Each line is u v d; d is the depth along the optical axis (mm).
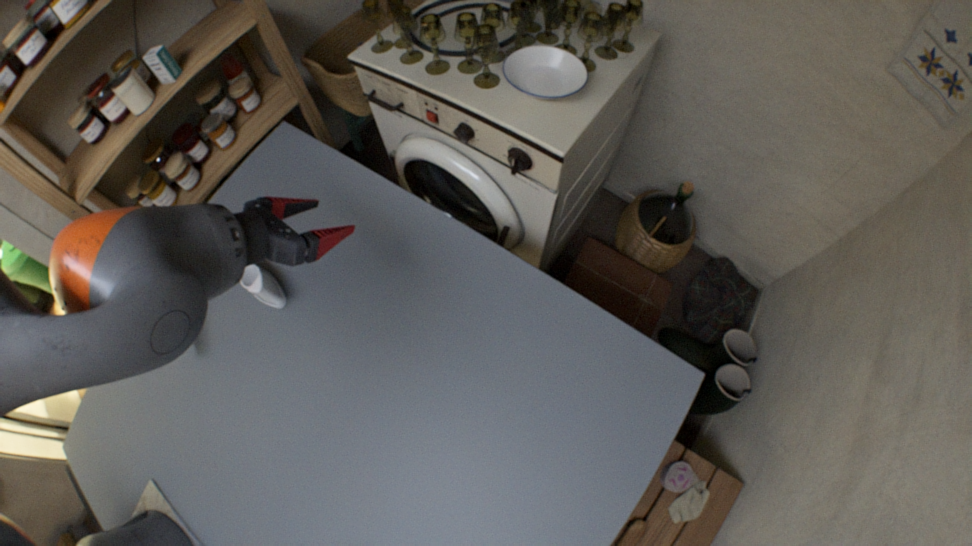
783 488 657
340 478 549
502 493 541
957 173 435
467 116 757
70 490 943
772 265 1304
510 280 668
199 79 938
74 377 170
